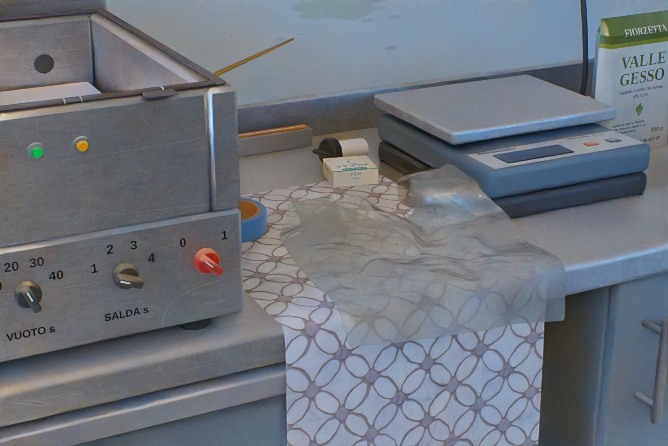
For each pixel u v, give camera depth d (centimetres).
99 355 113.8
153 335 117.8
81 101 104.2
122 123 105.8
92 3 142.7
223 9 169.4
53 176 104.5
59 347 110.1
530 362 135.2
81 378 110.7
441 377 129.9
